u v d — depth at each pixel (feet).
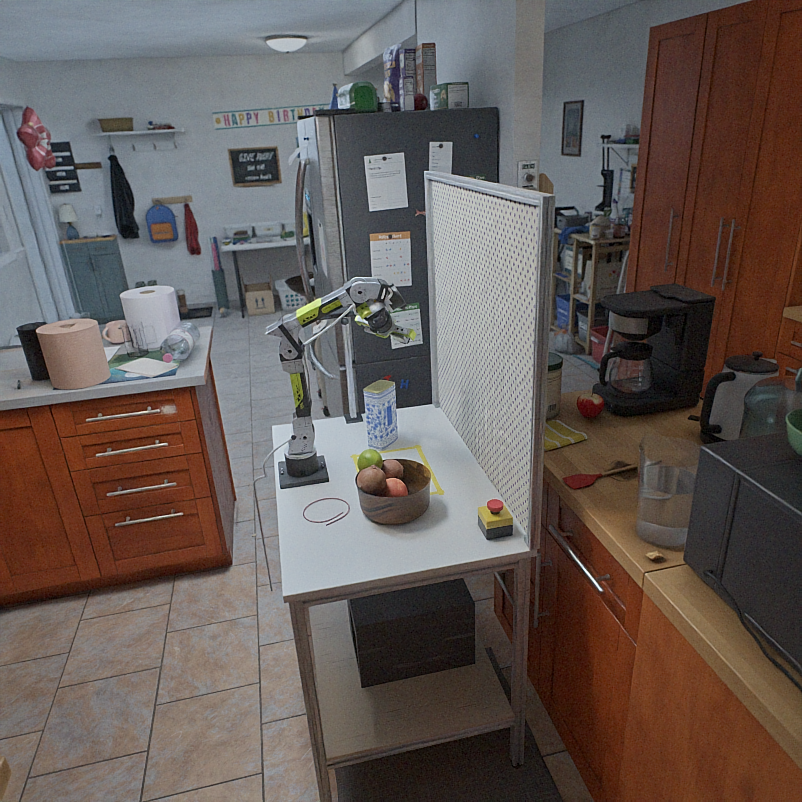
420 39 11.969
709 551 3.599
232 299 22.549
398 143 8.595
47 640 7.802
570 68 17.588
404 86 8.560
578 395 6.404
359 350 9.611
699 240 10.474
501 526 5.005
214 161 20.737
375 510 5.206
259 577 8.704
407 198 8.905
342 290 5.514
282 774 6.013
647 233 11.840
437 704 5.765
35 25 13.110
